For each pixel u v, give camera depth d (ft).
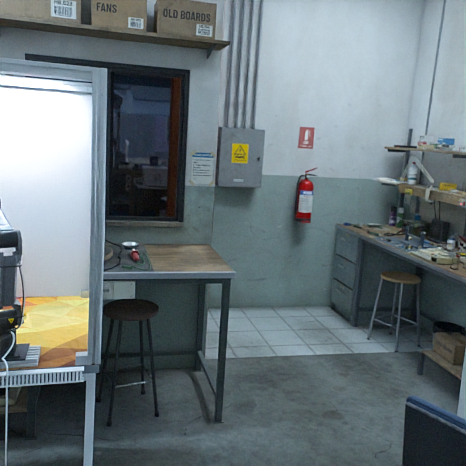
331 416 10.709
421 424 5.572
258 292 16.881
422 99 16.315
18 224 8.328
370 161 16.954
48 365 6.240
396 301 16.134
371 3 16.011
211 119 11.509
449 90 15.113
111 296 9.239
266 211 16.443
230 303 16.725
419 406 5.649
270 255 16.745
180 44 10.792
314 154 16.468
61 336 7.084
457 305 14.610
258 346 13.895
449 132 15.057
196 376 12.013
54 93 8.106
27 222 8.354
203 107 11.421
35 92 8.042
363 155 16.859
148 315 9.820
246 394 11.345
